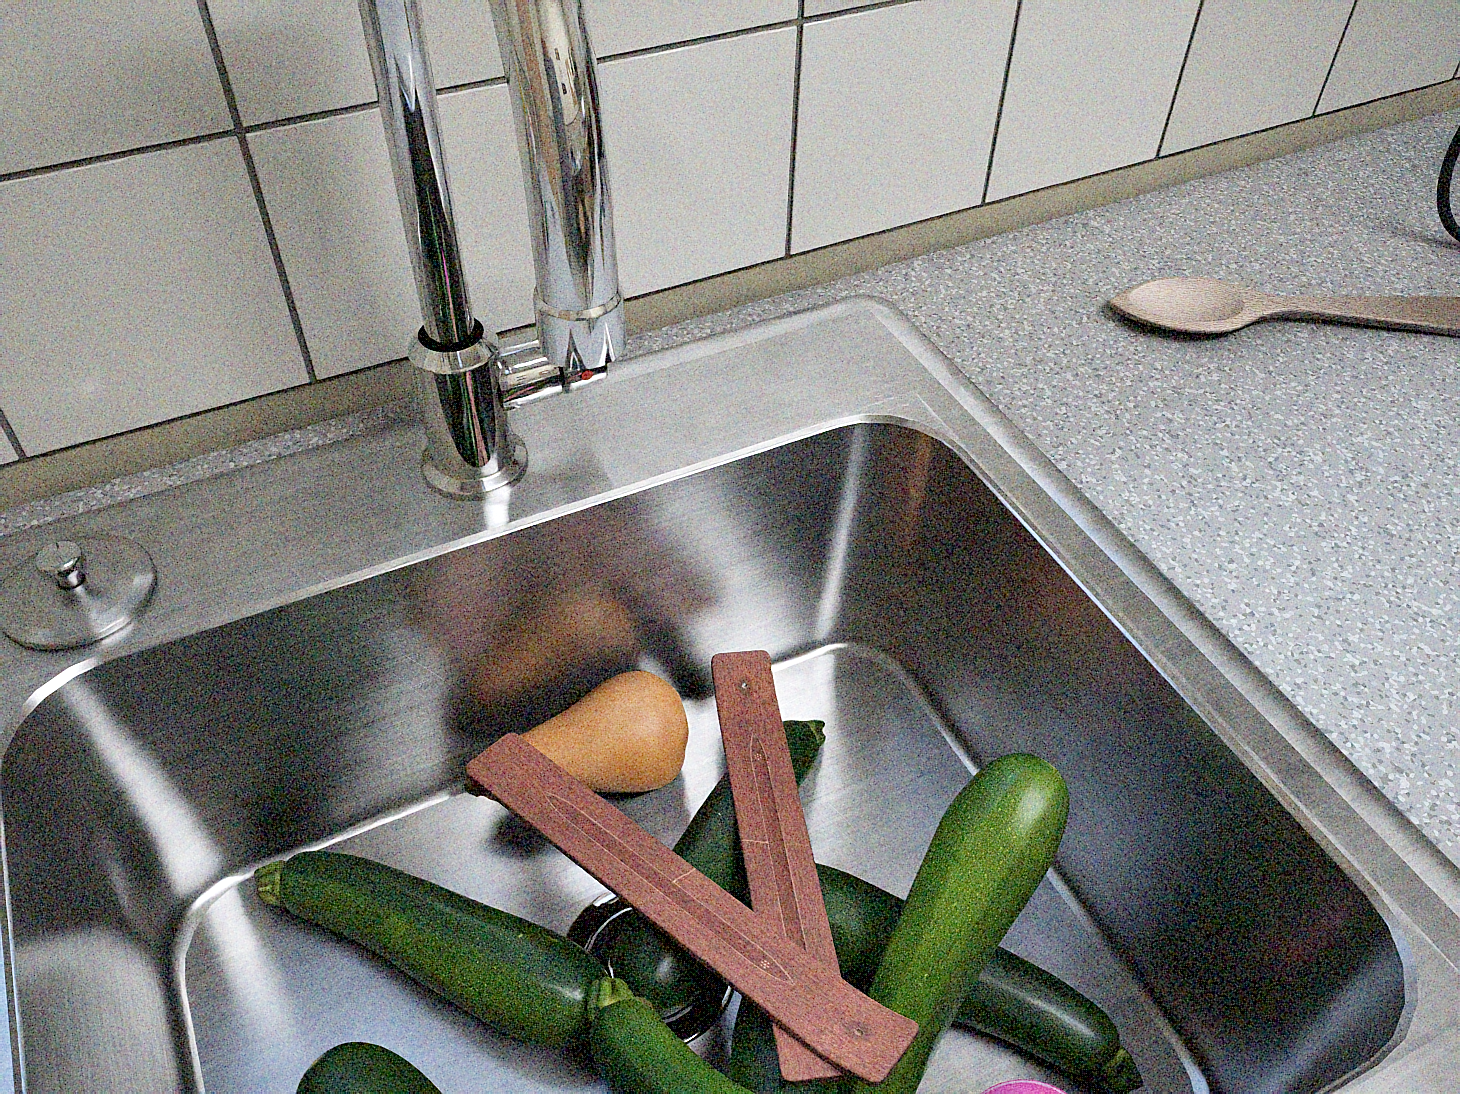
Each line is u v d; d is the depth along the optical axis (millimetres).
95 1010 490
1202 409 659
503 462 599
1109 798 591
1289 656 539
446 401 559
